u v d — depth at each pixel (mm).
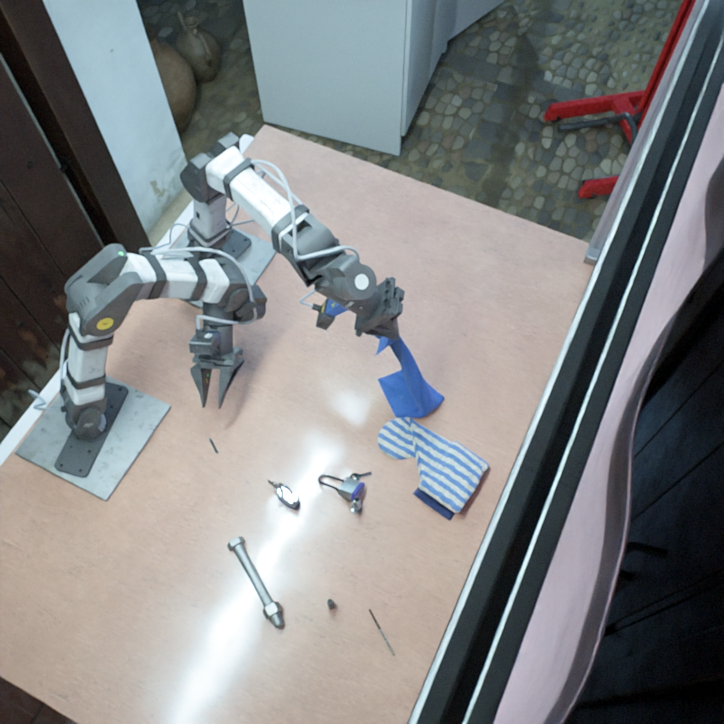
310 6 2394
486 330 1550
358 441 1426
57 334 2236
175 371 1501
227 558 1315
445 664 295
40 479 1387
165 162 2599
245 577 1298
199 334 1272
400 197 1730
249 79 3069
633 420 352
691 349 1077
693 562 787
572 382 358
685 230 494
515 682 476
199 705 1197
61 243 2067
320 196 1732
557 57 3139
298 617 1265
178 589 1288
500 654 297
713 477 810
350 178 1759
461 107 2989
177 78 2643
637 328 573
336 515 1354
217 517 1351
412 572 1303
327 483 1359
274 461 1405
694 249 469
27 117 1760
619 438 371
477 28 3232
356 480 1366
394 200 1726
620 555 319
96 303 1114
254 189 1170
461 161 2843
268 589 1288
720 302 1006
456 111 2978
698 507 827
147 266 1150
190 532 1338
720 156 540
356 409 1460
